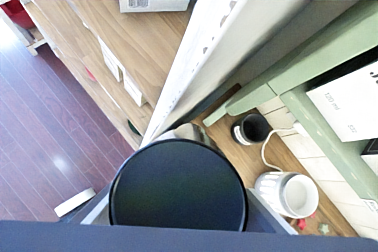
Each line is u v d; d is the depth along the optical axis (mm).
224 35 121
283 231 71
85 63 619
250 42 247
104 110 1293
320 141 262
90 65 621
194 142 83
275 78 255
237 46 197
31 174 1217
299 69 222
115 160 1347
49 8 623
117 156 1355
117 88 629
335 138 253
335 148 252
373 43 161
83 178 1281
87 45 631
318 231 645
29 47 1260
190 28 135
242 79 687
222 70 297
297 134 611
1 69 1282
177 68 184
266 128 594
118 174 84
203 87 312
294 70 227
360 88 203
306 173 681
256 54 579
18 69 1306
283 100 266
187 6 367
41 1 621
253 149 649
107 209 84
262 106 652
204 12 117
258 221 81
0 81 1268
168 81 217
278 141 677
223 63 234
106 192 94
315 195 532
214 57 159
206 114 631
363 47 167
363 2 263
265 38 357
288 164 670
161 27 346
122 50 322
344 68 233
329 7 384
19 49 1329
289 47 492
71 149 1295
